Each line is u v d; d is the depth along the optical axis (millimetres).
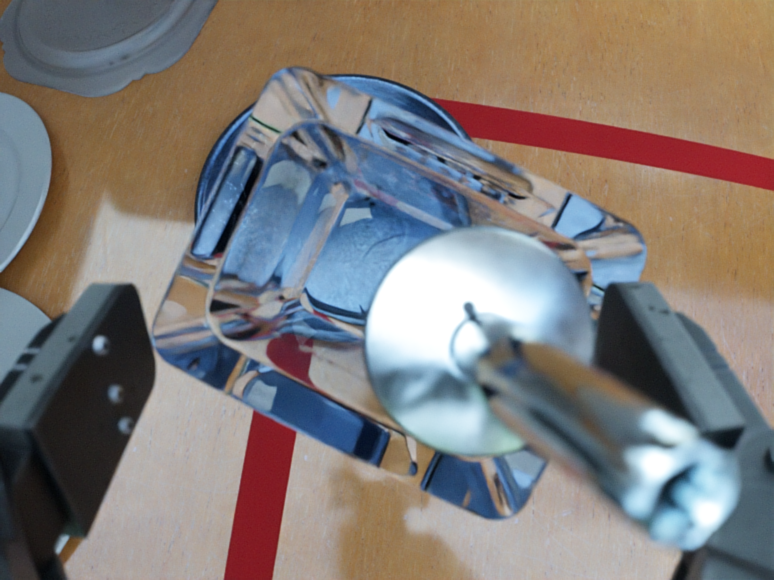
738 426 65
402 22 578
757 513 53
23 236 481
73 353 78
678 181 532
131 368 95
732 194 530
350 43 569
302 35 572
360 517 444
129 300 95
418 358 72
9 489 58
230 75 557
